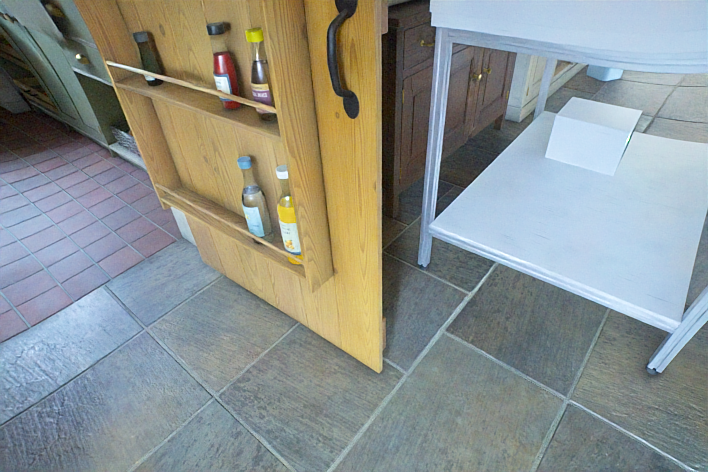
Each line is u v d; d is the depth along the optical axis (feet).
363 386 4.066
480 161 7.332
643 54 2.721
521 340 4.402
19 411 4.023
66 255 5.820
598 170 5.480
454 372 4.143
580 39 2.853
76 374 4.293
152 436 3.755
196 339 4.594
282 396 4.022
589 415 3.731
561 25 2.861
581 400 3.848
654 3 2.550
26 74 9.791
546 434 3.624
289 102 2.447
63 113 8.770
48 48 7.159
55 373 4.314
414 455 3.546
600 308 4.682
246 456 3.595
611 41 2.754
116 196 6.989
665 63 2.707
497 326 4.555
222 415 3.897
